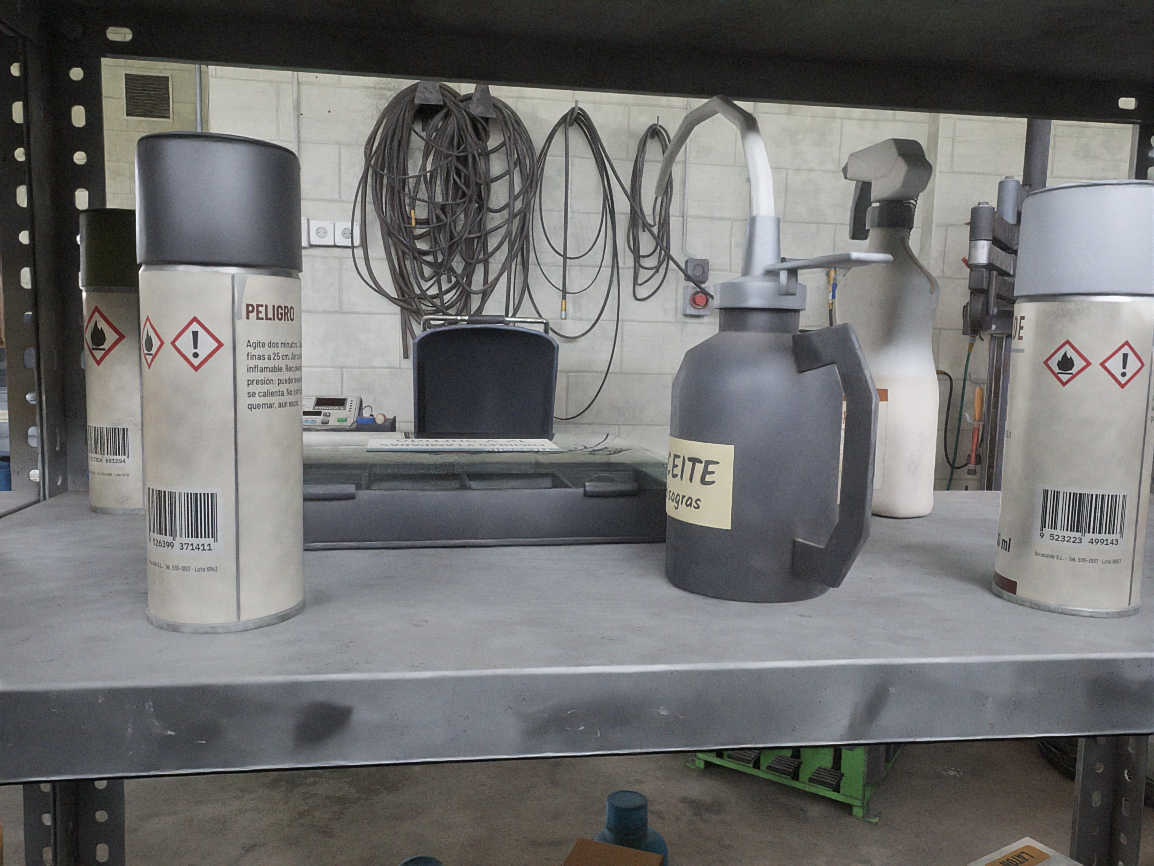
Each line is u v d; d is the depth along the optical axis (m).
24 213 0.653
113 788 0.706
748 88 0.717
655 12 0.621
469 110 3.095
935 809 2.402
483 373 3.218
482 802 2.375
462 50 0.682
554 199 3.354
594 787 2.468
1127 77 0.749
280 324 0.370
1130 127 3.566
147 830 2.213
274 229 0.363
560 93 3.316
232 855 2.114
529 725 0.336
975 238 1.974
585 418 3.461
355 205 3.087
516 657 0.346
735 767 2.518
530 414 3.321
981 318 2.020
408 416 3.365
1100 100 0.760
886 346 0.644
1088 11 0.605
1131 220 0.399
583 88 0.692
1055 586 0.423
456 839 2.199
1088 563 0.416
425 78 0.676
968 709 0.361
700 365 0.434
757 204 0.444
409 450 0.566
